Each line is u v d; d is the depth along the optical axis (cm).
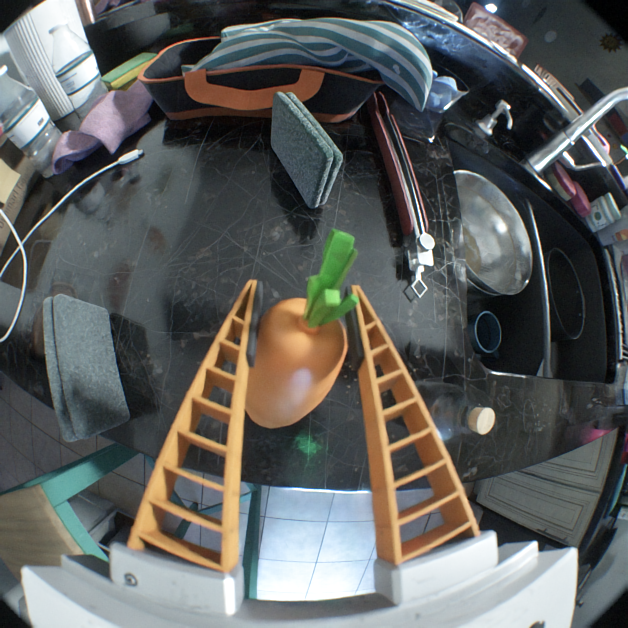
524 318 39.8
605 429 26.6
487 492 91.7
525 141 34.9
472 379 22.4
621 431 32.3
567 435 23.8
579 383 25.9
